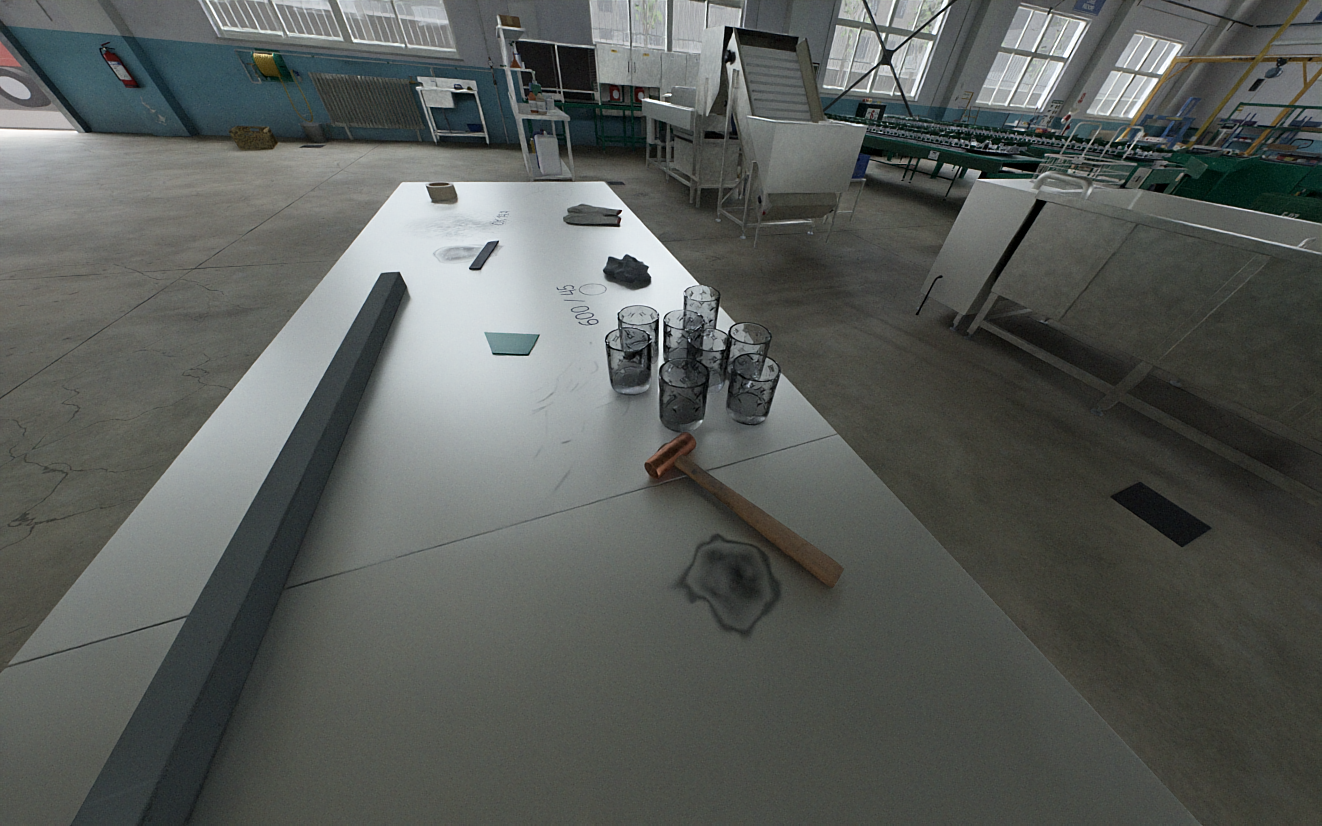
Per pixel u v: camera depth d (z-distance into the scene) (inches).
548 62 260.09
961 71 408.97
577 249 47.81
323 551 16.80
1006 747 13.22
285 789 11.33
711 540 18.48
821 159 135.13
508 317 33.63
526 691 13.51
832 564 16.98
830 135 130.73
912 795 12.14
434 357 28.35
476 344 30.05
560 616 15.44
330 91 256.39
